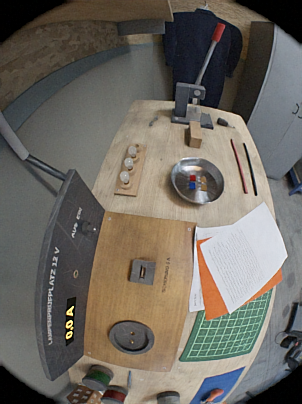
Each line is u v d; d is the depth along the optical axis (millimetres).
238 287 288
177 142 498
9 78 60
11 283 128
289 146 922
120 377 175
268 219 360
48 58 103
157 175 438
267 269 296
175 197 406
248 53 498
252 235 345
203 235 350
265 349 559
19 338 85
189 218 380
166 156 469
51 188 246
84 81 242
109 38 220
